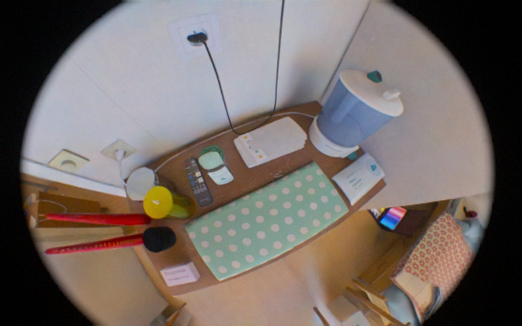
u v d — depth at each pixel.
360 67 0.303
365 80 0.206
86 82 0.120
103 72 0.128
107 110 0.192
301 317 0.875
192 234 0.341
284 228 0.351
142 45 0.130
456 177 0.192
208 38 0.169
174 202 0.263
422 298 0.396
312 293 0.974
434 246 0.613
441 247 0.579
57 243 0.392
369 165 0.397
